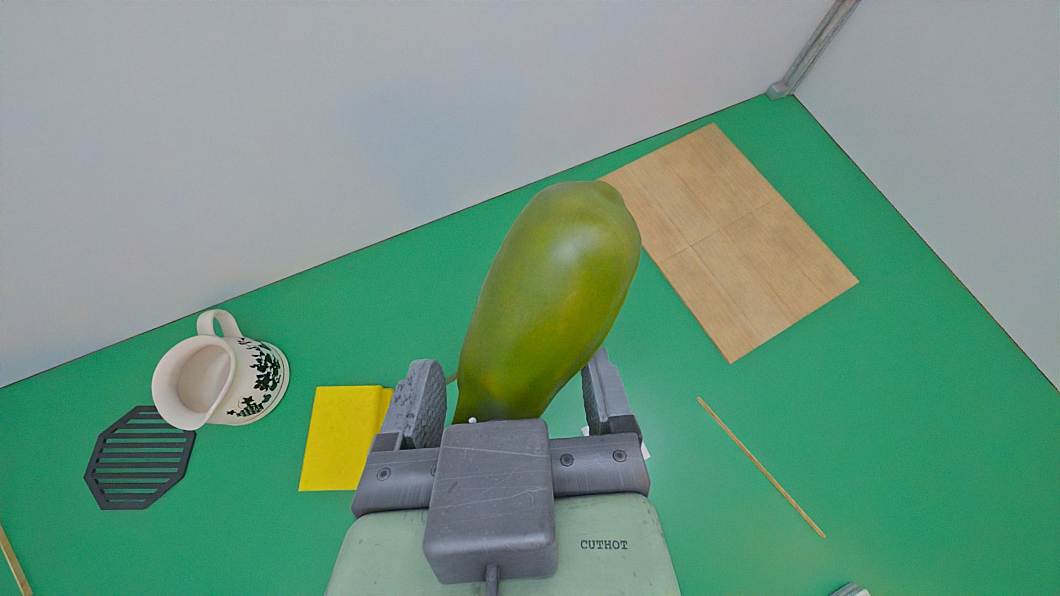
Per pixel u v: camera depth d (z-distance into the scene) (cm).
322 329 46.1
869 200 52.7
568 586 9.7
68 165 27.1
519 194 52.7
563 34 35.0
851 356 45.3
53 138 25.4
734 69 50.7
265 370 40.4
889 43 45.6
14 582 37.4
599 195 15.0
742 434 42.3
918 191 48.9
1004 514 39.8
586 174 53.9
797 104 58.4
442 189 46.5
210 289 44.3
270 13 24.6
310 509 39.6
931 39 42.0
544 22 33.2
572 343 15.5
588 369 17.3
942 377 44.6
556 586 9.7
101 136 26.5
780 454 41.7
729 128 56.8
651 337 46.0
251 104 28.8
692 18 40.0
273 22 25.0
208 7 23.0
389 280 48.3
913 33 43.2
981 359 45.3
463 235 50.5
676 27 40.1
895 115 47.9
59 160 26.6
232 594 37.1
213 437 42.0
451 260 49.3
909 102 46.1
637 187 52.7
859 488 40.6
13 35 20.6
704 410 43.2
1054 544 38.9
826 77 53.7
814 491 40.4
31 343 39.9
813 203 52.5
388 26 28.2
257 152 32.3
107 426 42.3
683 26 40.4
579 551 10.4
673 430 42.4
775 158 55.0
